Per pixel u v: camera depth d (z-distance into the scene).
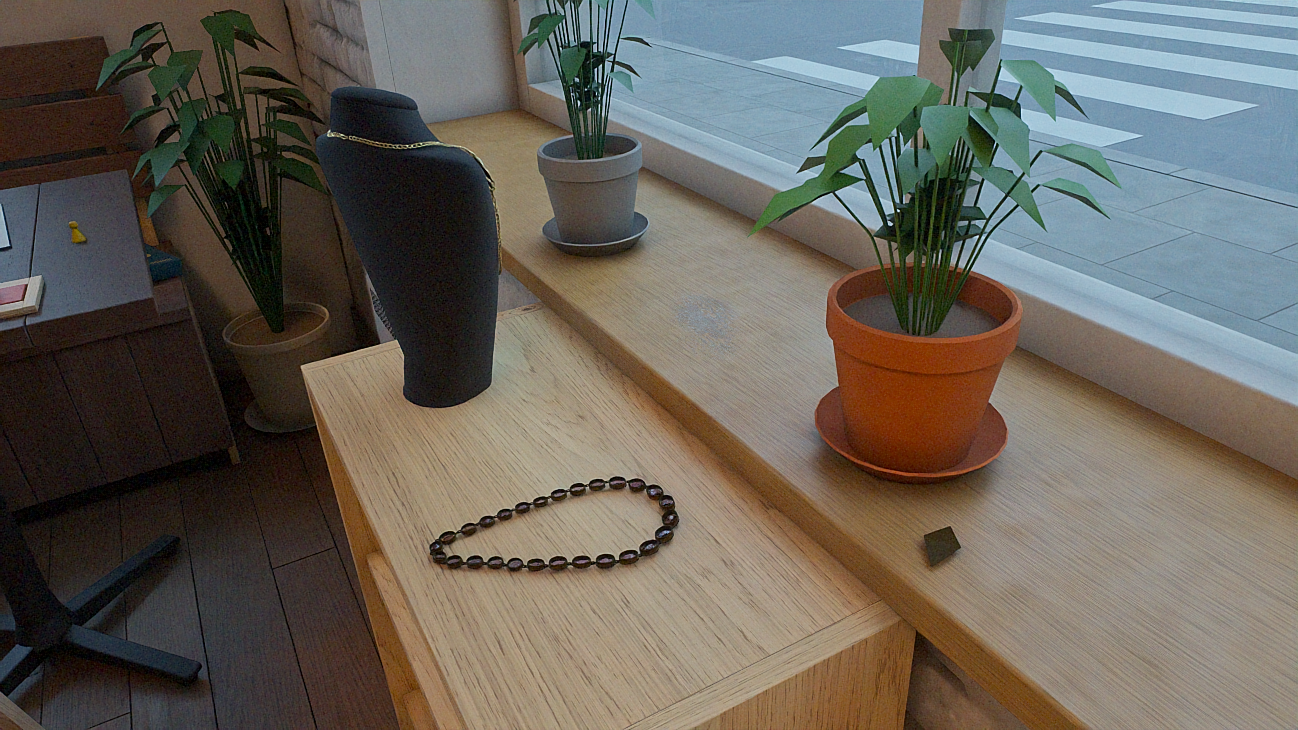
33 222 1.409
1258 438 0.632
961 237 0.583
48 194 1.540
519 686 0.532
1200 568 0.545
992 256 0.849
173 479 2.082
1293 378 0.633
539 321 0.966
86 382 1.868
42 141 2.000
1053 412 0.703
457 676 0.541
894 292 0.679
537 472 0.722
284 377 2.163
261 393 2.196
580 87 0.970
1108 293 0.767
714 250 1.033
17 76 1.931
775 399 0.740
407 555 0.640
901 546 0.575
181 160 1.966
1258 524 0.578
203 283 2.348
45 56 1.941
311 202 2.400
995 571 0.551
